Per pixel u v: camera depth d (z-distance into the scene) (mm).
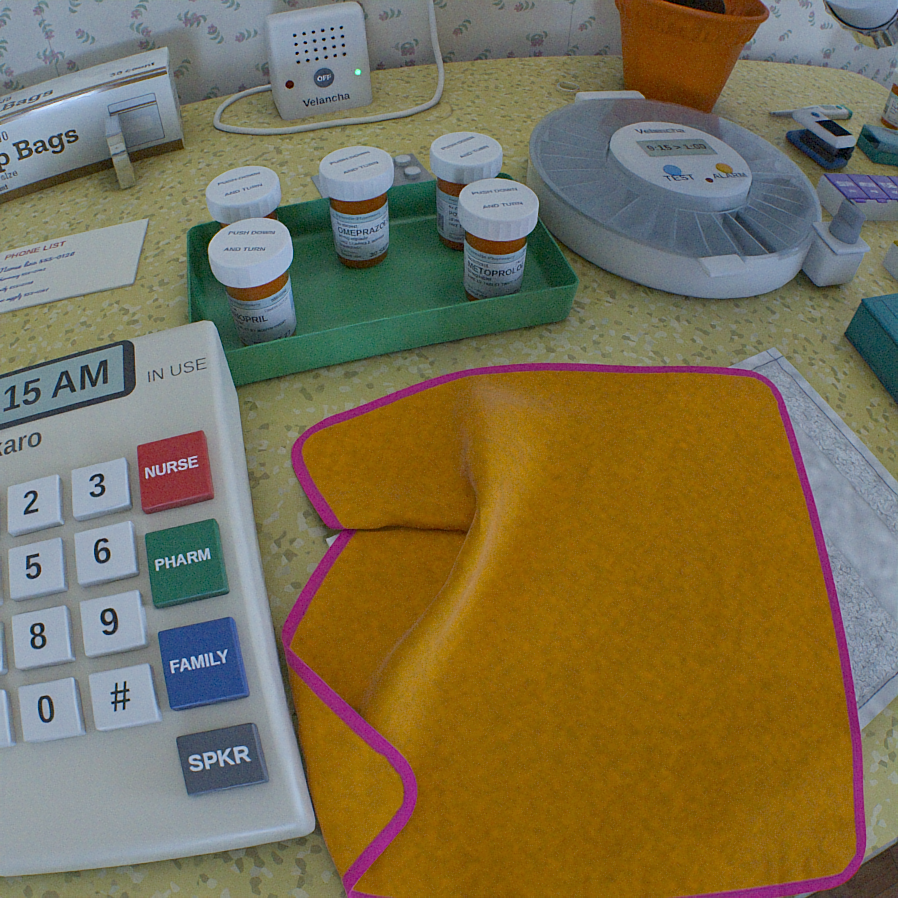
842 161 539
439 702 273
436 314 369
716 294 417
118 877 228
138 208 477
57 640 236
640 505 328
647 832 242
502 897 230
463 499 326
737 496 332
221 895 228
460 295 412
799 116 540
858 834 238
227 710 237
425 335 381
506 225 348
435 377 379
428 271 425
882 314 378
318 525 325
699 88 544
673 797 250
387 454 347
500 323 390
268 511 329
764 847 238
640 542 316
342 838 237
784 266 411
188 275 383
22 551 250
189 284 378
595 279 430
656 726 267
